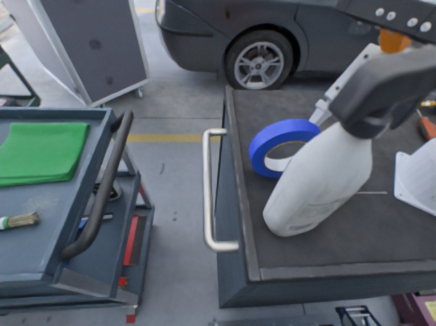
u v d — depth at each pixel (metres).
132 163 0.807
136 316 1.012
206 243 0.389
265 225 0.333
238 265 0.385
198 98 2.119
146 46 2.748
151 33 3.005
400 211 0.363
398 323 1.058
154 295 1.069
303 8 1.582
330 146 0.190
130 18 1.520
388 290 0.601
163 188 1.456
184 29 1.664
